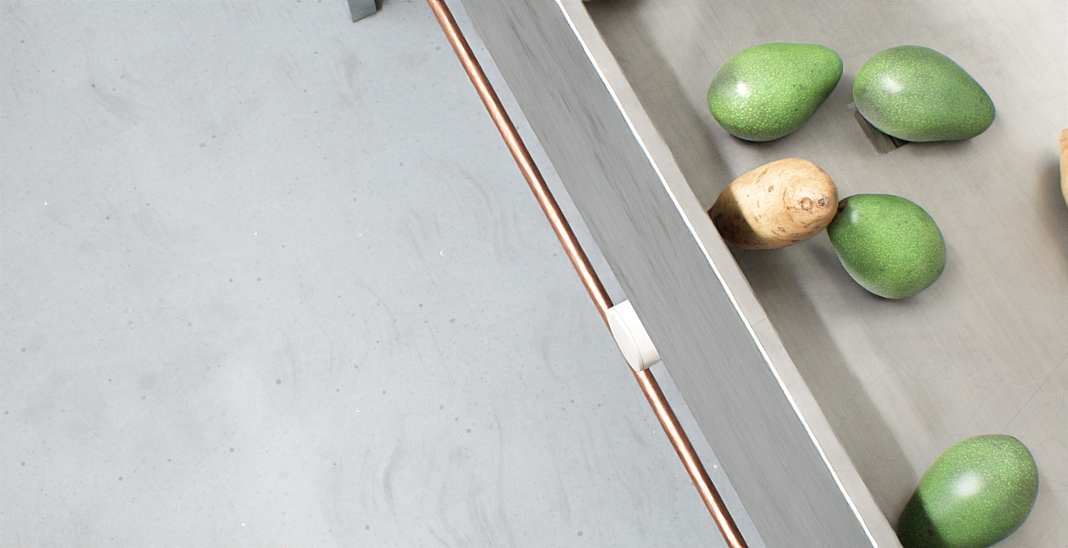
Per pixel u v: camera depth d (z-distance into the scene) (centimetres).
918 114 84.0
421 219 159.1
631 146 68.4
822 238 86.5
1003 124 88.8
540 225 158.9
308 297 156.3
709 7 91.3
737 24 90.9
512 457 150.9
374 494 149.7
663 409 121.2
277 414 152.3
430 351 154.4
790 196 76.9
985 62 90.2
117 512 149.1
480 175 160.7
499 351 154.4
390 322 155.4
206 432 151.7
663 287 75.9
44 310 155.8
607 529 148.6
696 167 87.9
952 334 84.7
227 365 153.9
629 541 148.2
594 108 71.8
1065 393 83.6
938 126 84.6
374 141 161.9
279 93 163.8
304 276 157.0
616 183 74.9
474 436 151.6
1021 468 76.9
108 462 150.7
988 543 77.7
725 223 81.6
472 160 161.2
